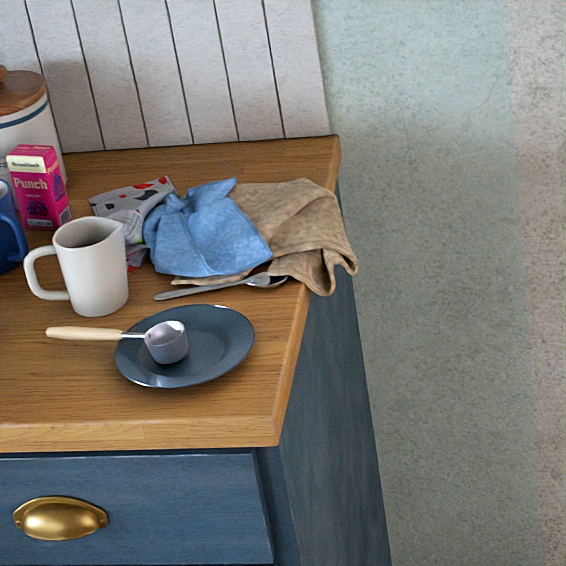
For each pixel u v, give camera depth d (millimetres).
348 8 1928
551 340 2156
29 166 1864
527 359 2179
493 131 1993
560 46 1915
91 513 1650
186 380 1571
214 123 2033
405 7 1917
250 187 1876
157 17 1961
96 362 1648
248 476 1597
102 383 1613
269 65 1976
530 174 2019
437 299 2146
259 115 2017
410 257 2115
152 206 1862
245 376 1586
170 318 1676
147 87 2018
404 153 2029
